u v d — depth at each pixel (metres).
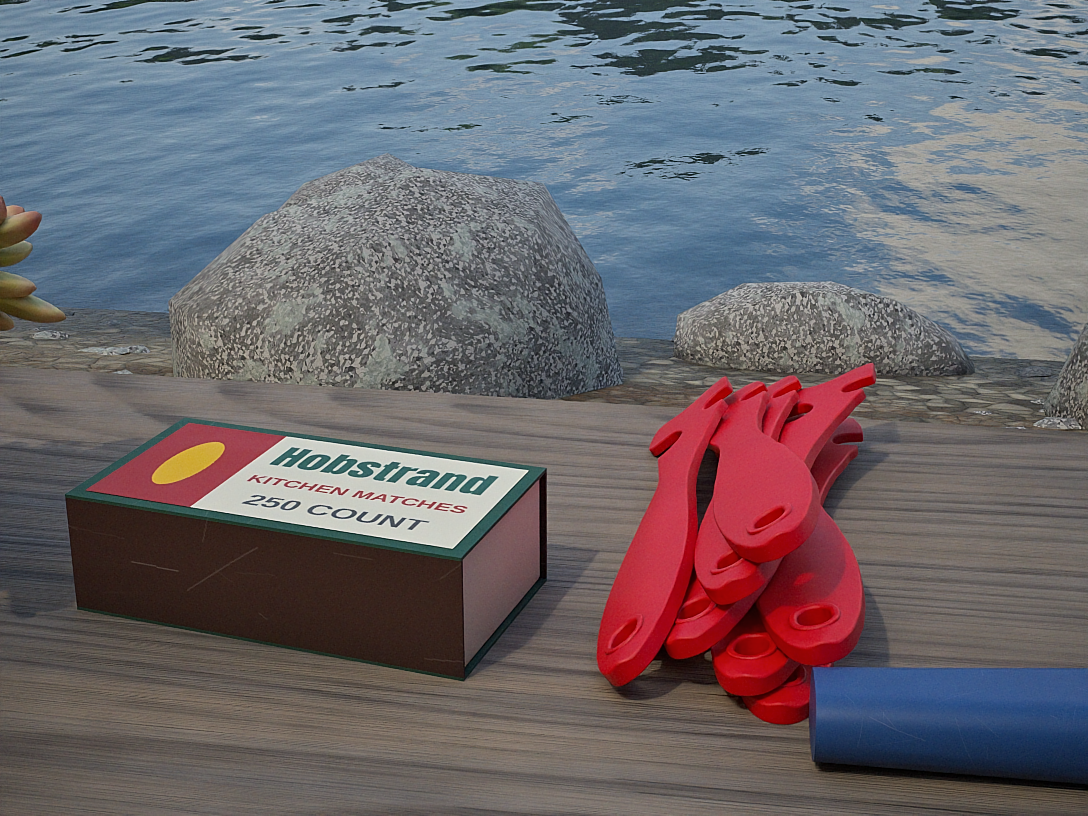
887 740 0.407
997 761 0.405
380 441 0.620
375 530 0.462
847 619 0.438
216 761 0.423
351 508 0.476
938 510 0.562
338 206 2.500
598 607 0.499
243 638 0.480
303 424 0.636
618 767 0.420
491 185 2.608
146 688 0.456
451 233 2.440
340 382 2.268
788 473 0.478
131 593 0.489
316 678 0.461
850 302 2.858
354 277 2.342
